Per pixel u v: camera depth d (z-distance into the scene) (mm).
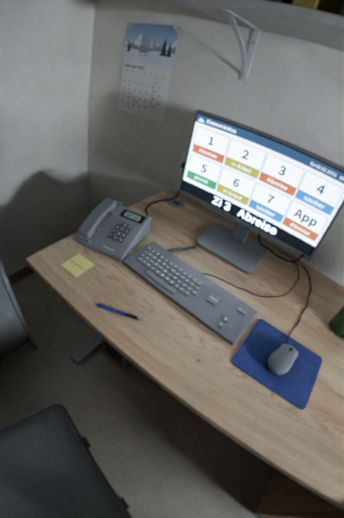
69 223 1716
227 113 913
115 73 1104
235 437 501
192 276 812
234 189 857
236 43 752
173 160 1172
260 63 747
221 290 793
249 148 755
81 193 1659
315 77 673
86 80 1201
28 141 1154
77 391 1167
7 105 962
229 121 746
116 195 1533
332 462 468
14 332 1072
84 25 991
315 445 497
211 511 860
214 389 580
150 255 851
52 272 752
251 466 1023
